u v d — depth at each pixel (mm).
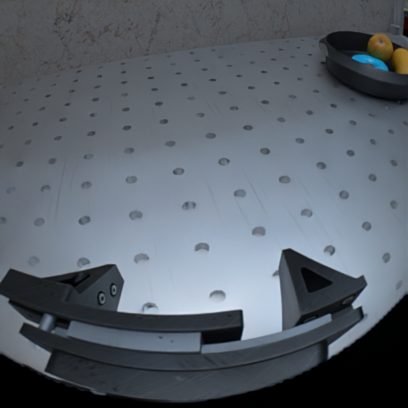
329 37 513
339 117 333
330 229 183
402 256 109
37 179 287
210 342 50
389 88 335
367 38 517
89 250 200
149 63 585
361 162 246
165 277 174
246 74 490
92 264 186
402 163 218
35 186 275
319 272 76
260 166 278
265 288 149
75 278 89
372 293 95
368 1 658
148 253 197
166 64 570
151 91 466
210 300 149
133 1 570
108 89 491
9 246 192
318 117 342
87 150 335
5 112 450
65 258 190
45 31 560
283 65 512
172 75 517
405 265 95
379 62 399
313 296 64
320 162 265
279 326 111
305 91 411
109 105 437
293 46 610
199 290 159
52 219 232
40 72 600
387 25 714
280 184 249
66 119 416
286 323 70
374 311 70
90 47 598
